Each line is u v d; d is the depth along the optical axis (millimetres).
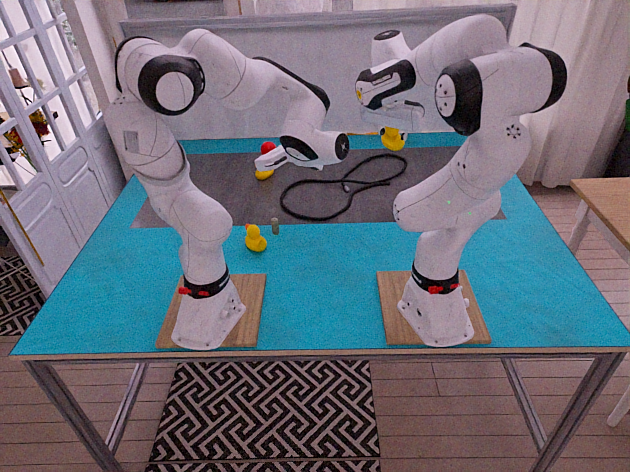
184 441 1824
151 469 1741
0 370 2156
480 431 1815
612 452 1733
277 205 1672
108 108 815
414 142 2052
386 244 1460
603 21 2520
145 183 904
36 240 2359
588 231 2832
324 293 1290
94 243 1528
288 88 1038
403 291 1260
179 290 1115
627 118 2849
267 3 2312
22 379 2109
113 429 1655
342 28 1859
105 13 2848
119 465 1647
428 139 2071
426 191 936
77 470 1758
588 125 2914
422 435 1810
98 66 2787
